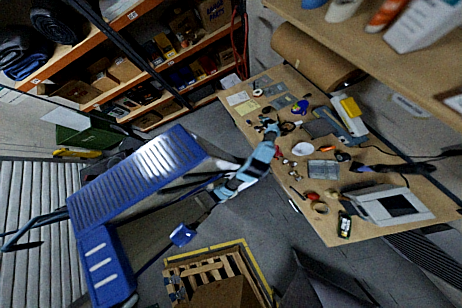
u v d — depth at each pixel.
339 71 0.559
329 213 0.703
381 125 0.720
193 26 1.324
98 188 0.527
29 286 1.237
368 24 0.418
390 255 1.230
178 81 1.824
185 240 0.489
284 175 0.854
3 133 1.694
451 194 0.614
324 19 0.488
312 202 0.771
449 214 0.617
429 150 0.600
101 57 1.329
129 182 0.491
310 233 1.435
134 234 0.648
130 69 1.323
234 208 1.718
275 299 1.256
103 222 0.478
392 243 1.205
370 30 0.421
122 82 1.454
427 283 1.129
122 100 1.694
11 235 1.307
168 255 1.798
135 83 1.437
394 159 0.722
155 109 2.066
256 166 0.442
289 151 0.883
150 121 2.233
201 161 0.431
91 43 1.003
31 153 1.807
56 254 1.470
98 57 1.345
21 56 0.978
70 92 1.364
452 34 0.364
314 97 0.928
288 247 1.457
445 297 1.085
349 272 1.276
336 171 0.770
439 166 0.603
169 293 1.547
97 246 0.461
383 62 0.394
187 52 1.305
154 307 1.672
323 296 0.964
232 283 1.322
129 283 0.400
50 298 1.296
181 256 1.747
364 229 0.684
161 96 1.850
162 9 1.267
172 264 1.711
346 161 0.741
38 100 1.688
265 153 0.479
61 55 1.031
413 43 0.351
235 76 1.566
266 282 1.431
